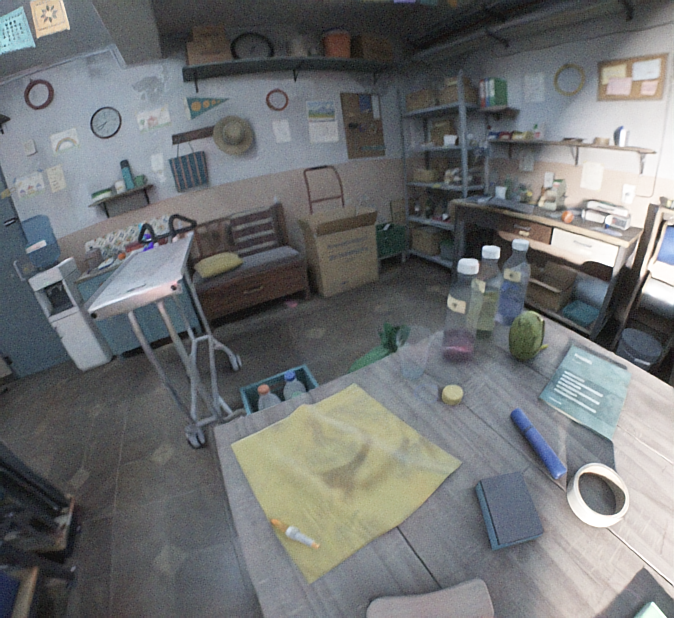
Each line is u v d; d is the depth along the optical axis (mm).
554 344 505
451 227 2324
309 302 2463
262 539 280
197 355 1958
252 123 2059
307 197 2576
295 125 2217
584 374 405
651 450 243
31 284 1419
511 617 154
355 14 1654
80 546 711
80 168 1576
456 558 228
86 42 1092
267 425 452
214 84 1768
